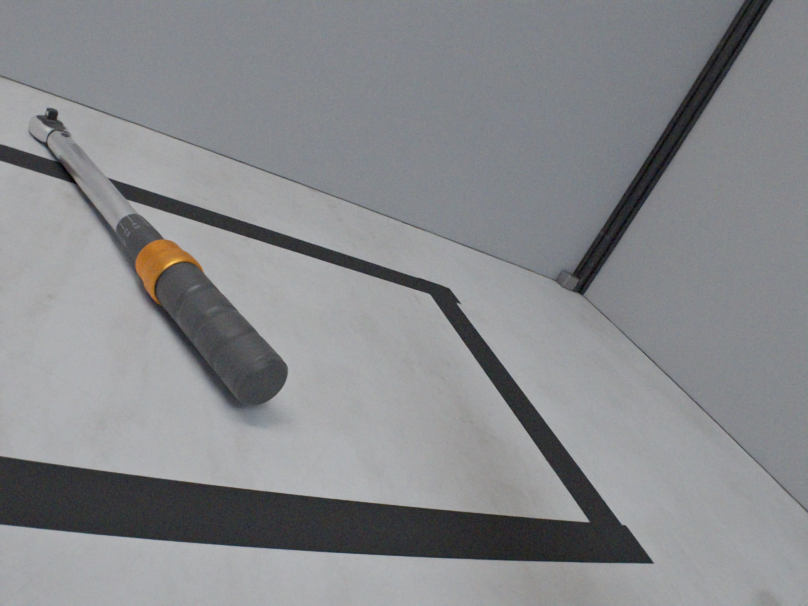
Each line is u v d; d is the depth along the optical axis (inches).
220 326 10.74
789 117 24.58
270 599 7.80
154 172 18.25
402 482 11.29
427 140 25.38
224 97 21.81
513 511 12.19
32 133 16.10
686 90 28.33
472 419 14.68
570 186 29.06
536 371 19.42
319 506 9.71
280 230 19.16
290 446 10.64
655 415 21.40
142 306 12.04
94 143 17.93
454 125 25.42
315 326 14.87
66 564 6.82
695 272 26.84
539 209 29.17
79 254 12.49
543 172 28.13
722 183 26.67
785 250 23.57
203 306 11.07
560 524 12.57
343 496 10.20
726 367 24.57
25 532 6.88
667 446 19.38
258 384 10.36
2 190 13.09
